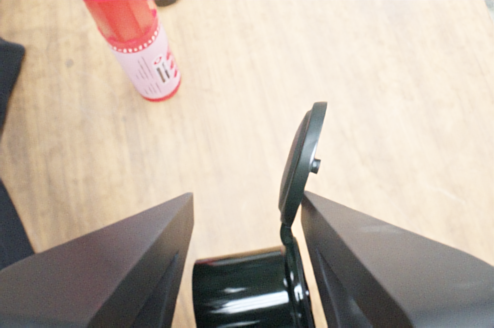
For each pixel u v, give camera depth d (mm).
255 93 342
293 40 363
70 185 296
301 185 116
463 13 395
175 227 110
